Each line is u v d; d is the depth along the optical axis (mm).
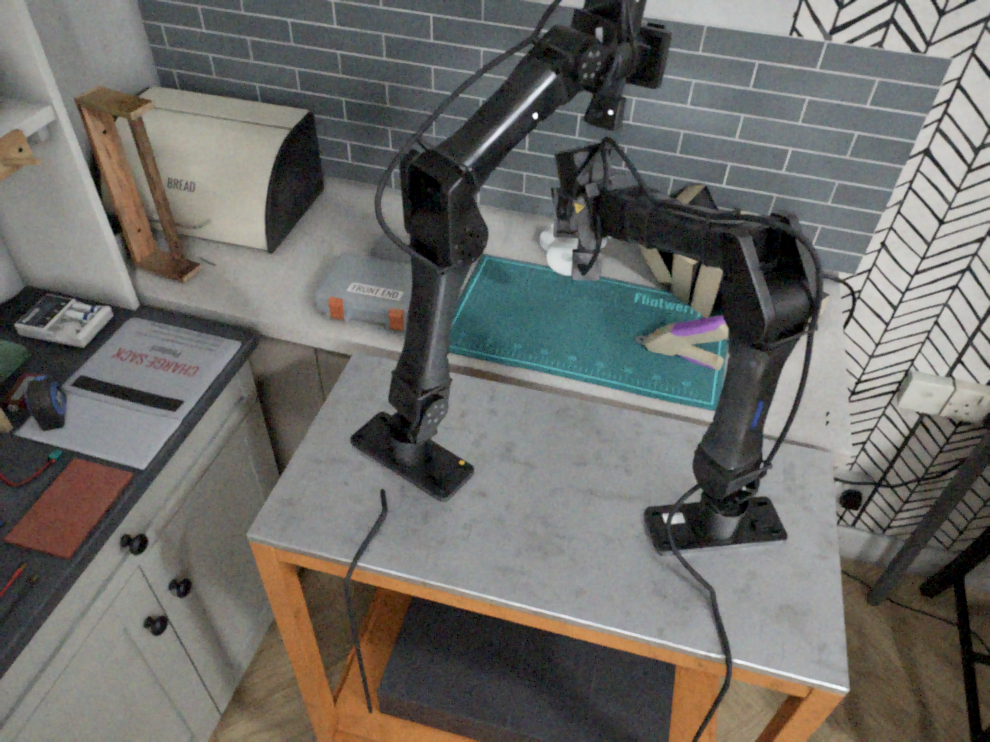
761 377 849
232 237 1512
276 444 1664
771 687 946
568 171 1016
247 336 1365
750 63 1318
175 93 1599
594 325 1388
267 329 1379
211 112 1544
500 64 1442
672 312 1424
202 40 1583
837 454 1203
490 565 1004
